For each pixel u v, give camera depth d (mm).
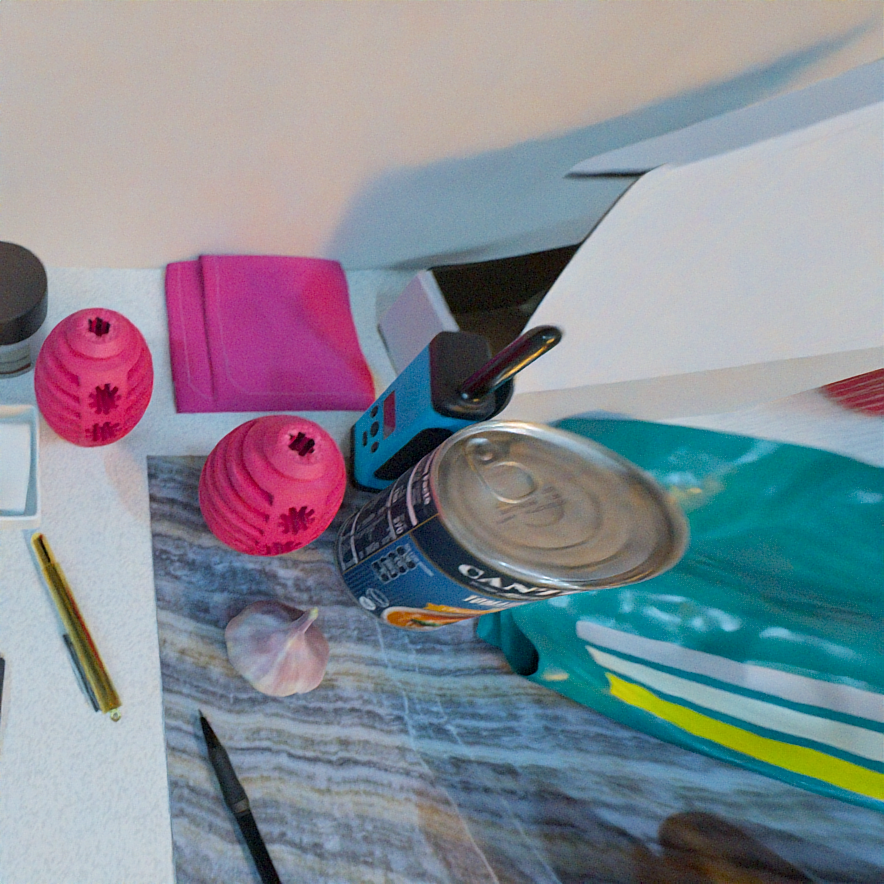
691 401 424
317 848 328
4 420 421
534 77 395
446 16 361
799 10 407
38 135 400
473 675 368
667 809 349
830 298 371
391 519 330
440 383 328
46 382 360
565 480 302
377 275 506
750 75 427
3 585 386
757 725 353
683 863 341
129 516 408
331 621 379
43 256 496
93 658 354
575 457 306
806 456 396
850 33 424
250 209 455
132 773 342
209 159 417
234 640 347
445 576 307
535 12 370
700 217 334
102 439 385
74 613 366
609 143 439
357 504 414
